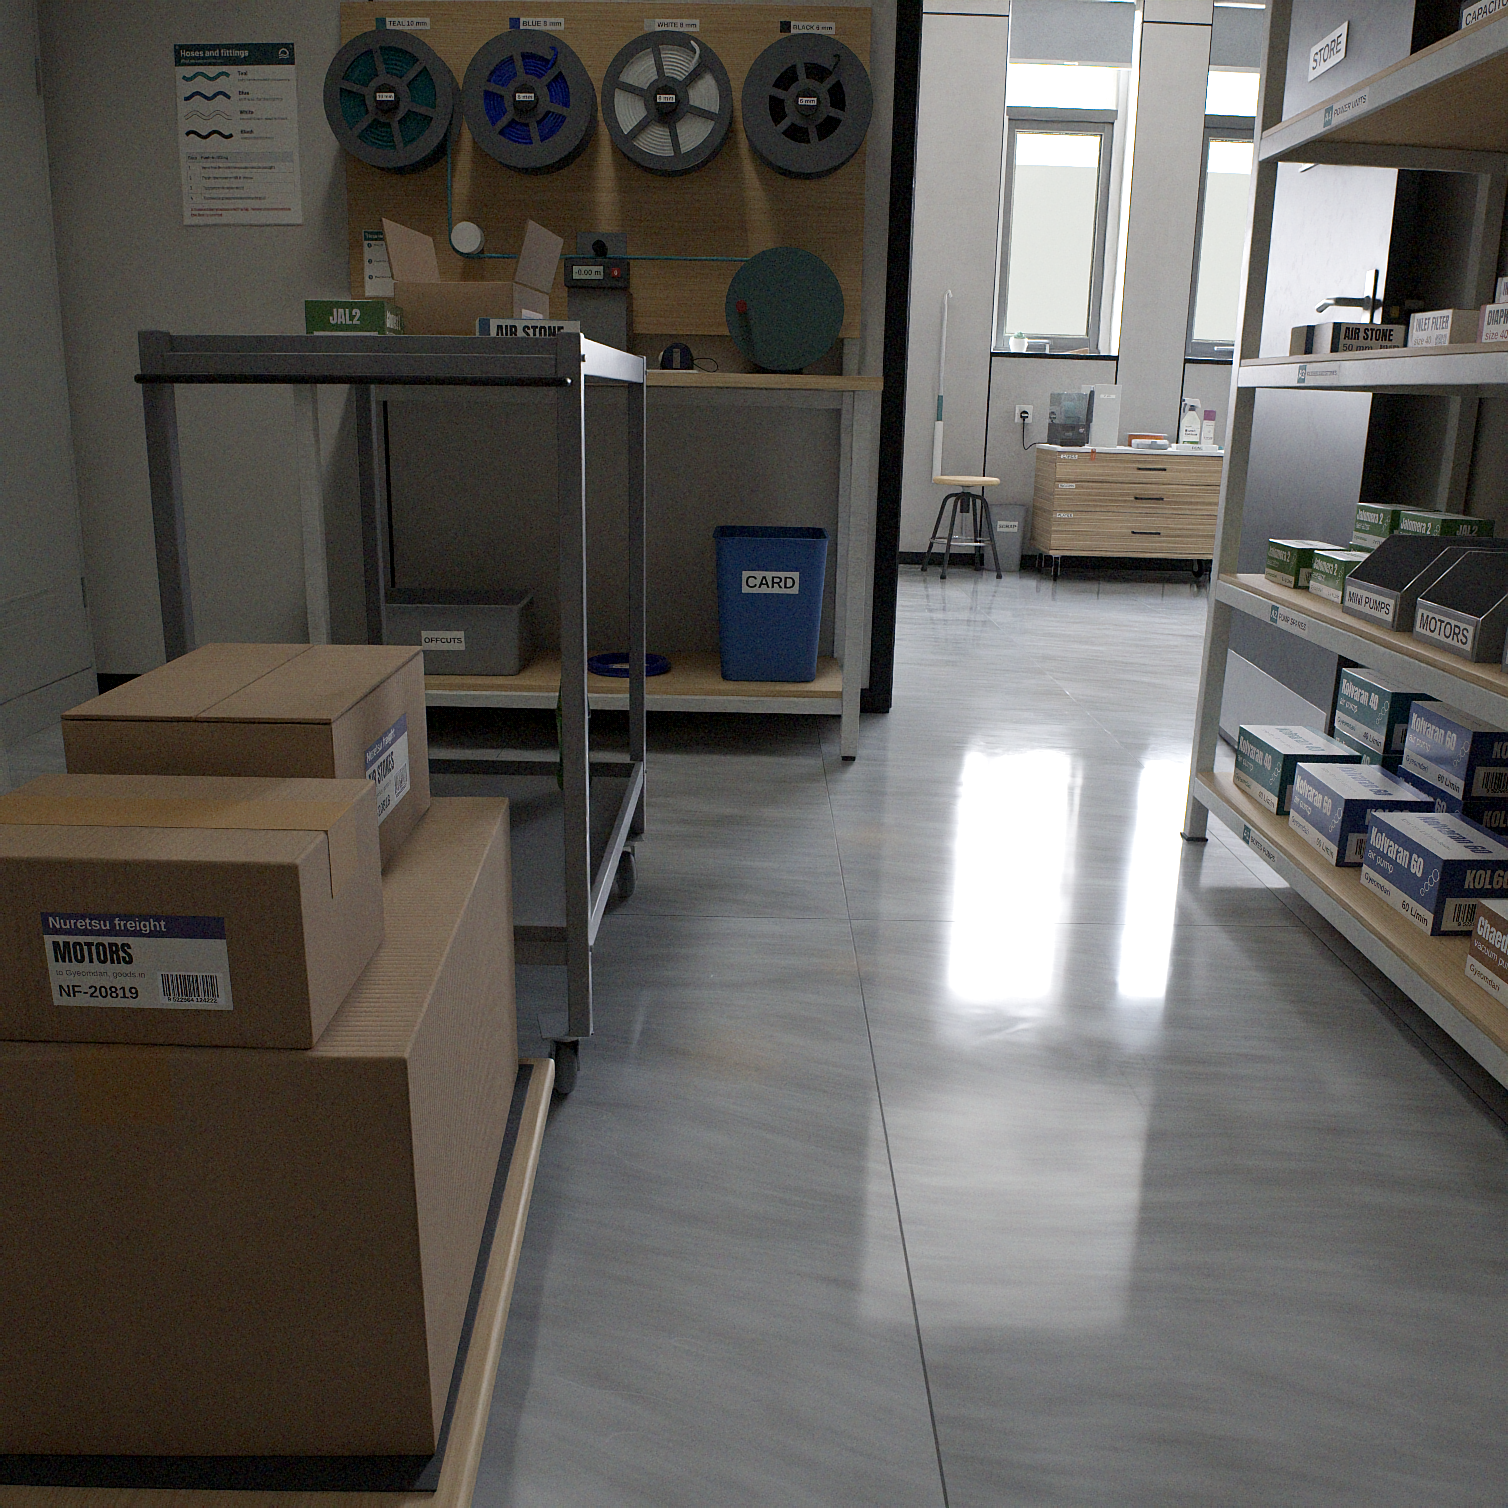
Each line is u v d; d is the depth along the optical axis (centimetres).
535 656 327.3
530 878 166.3
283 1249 78.5
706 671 313.5
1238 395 225.3
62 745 296.2
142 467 328.4
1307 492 267.7
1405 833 175.1
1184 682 390.8
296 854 74.2
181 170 308.9
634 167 304.3
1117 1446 101.2
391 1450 83.1
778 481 328.7
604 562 334.5
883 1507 95.2
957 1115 150.0
